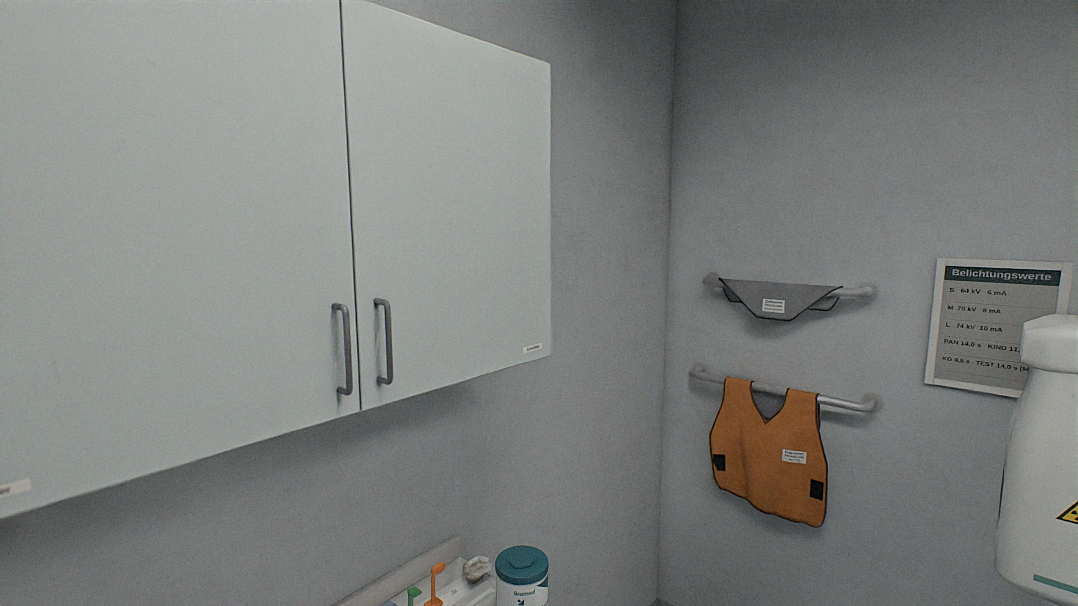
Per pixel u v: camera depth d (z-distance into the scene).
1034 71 1.523
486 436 1.563
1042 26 1.503
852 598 1.979
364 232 0.831
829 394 1.953
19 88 0.534
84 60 0.568
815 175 1.906
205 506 1.011
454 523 1.498
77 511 0.869
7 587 0.816
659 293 2.277
